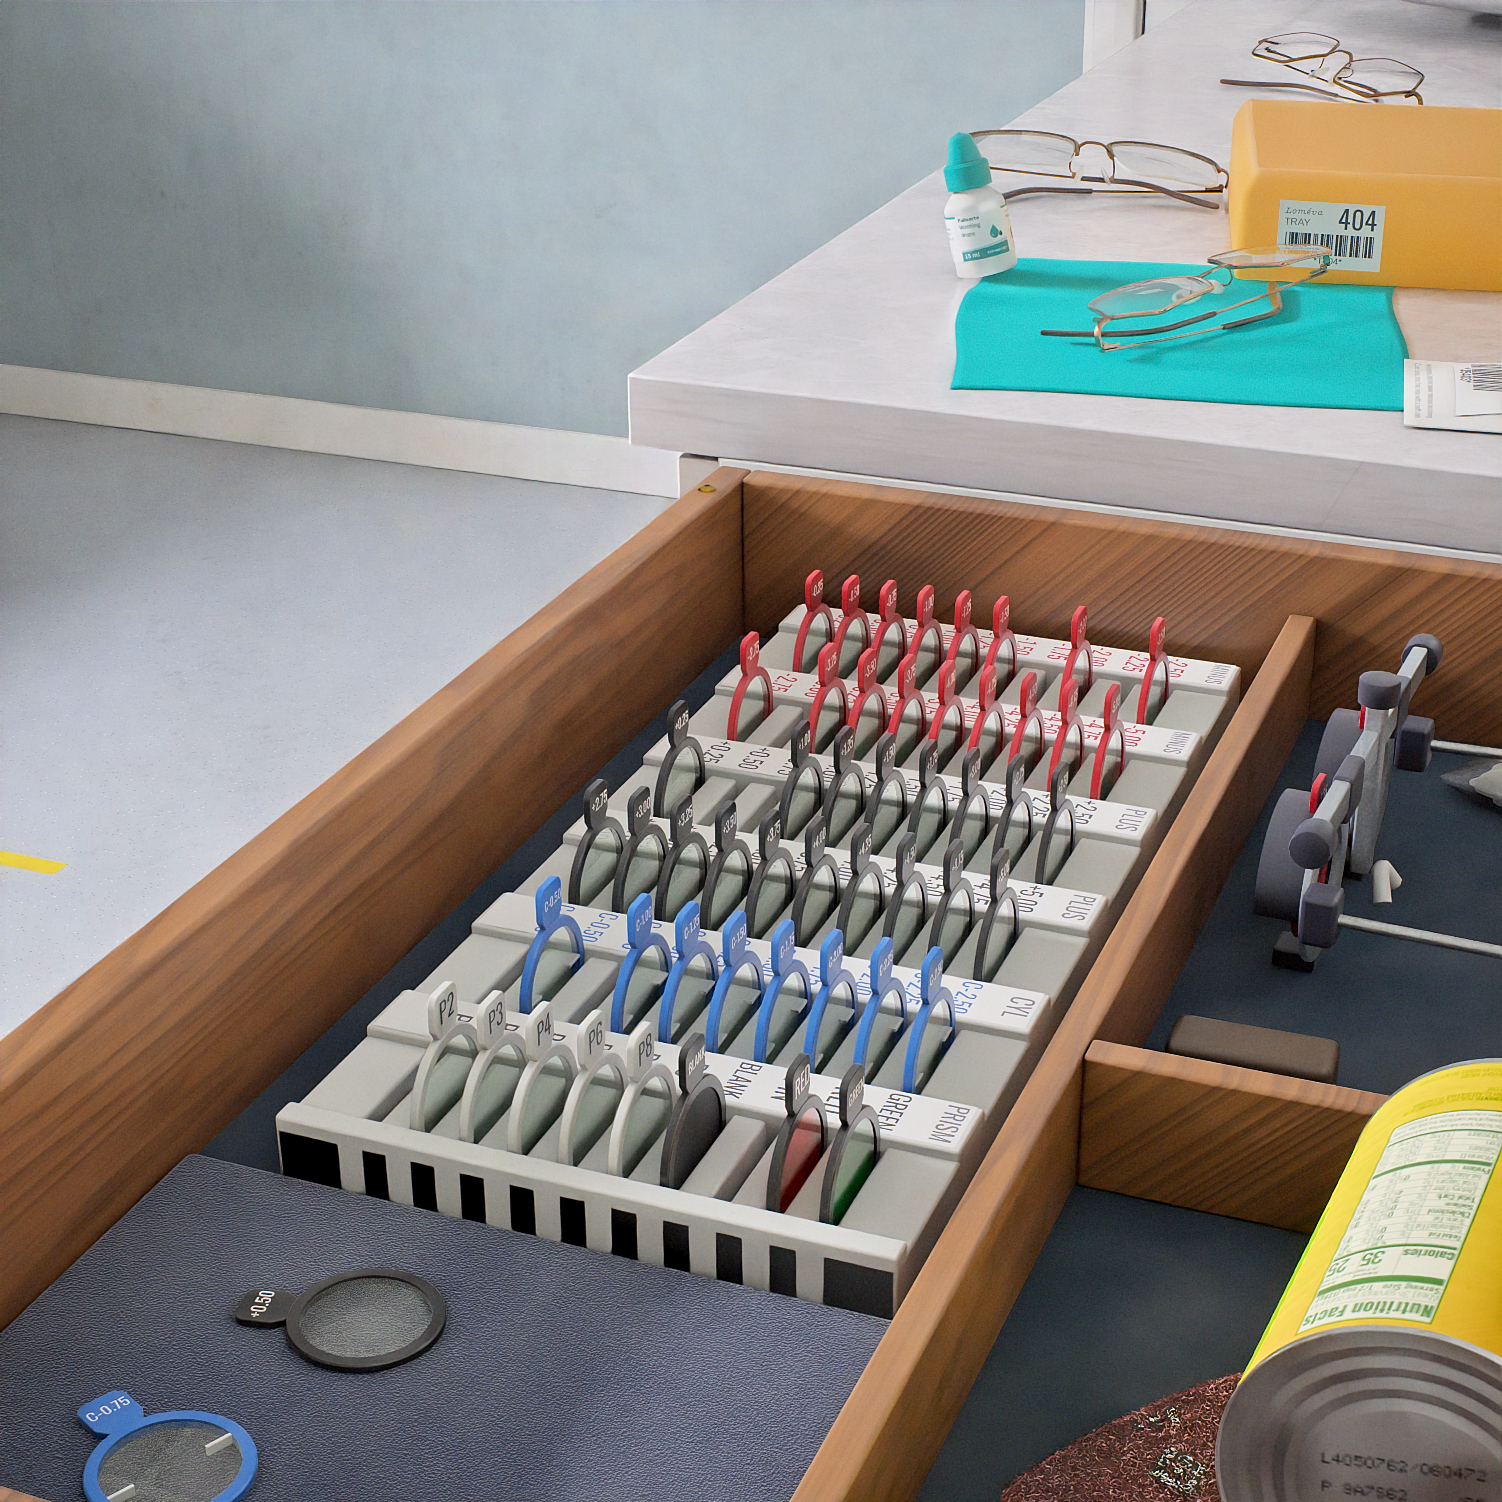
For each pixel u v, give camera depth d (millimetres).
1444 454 924
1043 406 976
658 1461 570
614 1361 602
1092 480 962
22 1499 475
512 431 3648
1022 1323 624
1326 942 733
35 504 3596
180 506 3583
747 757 866
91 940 2473
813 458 1001
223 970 689
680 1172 652
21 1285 623
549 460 3644
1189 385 997
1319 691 935
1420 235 1115
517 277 3561
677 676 959
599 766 904
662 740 879
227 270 3732
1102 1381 604
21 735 2899
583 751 890
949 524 963
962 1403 594
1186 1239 654
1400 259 1121
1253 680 943
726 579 991
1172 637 948
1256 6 1814
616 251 3489
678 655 957
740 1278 635
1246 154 1161
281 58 3561
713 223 3421
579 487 3641
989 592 968
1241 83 1544
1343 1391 473
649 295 3497
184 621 3201
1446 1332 460
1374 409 971
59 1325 615
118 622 3200
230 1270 634
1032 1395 599
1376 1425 472
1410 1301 470
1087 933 760
